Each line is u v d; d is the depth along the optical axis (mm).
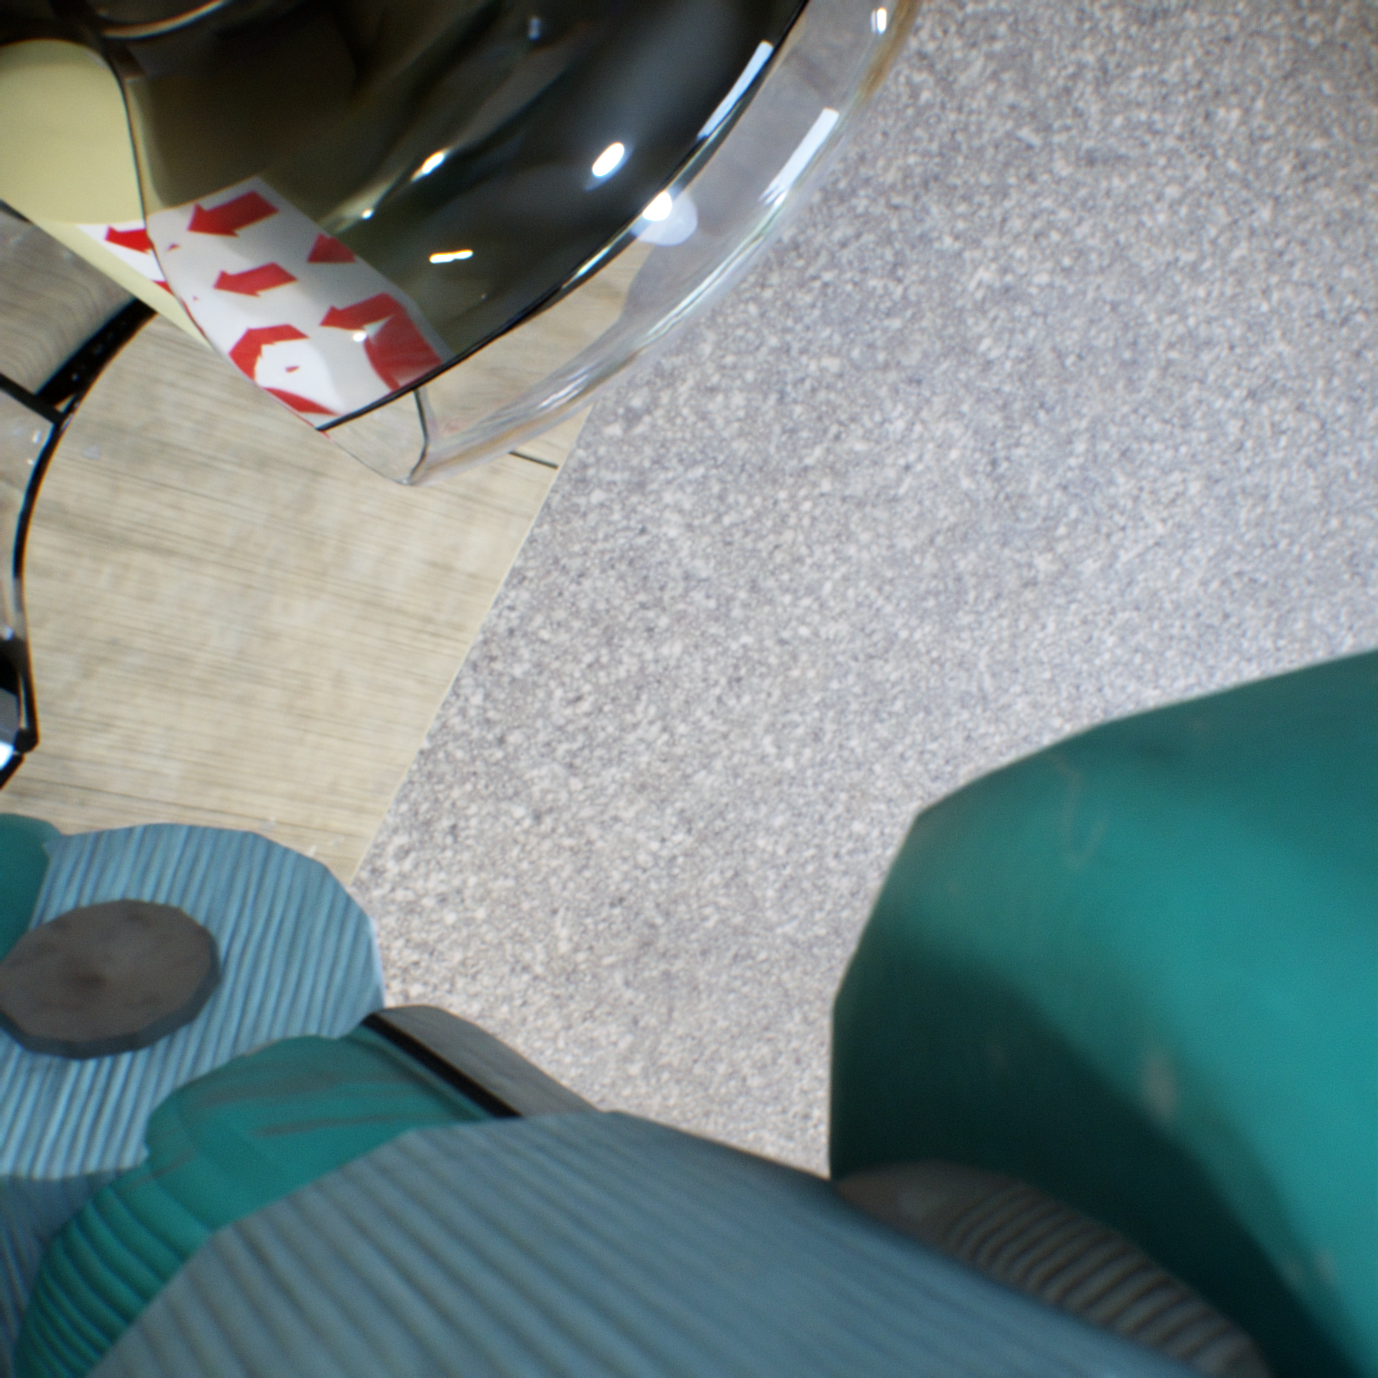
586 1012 1690
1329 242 1749
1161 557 1813
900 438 1596
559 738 1550
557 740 1550
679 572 1541
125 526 214
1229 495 1824
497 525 238
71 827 226
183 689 226
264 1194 59
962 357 1593
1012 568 1722
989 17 1467
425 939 1568
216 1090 62
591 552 1491
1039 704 1814
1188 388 1738
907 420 1592
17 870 70
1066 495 1718
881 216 1494
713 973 1748
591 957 1666
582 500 1467
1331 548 1931
